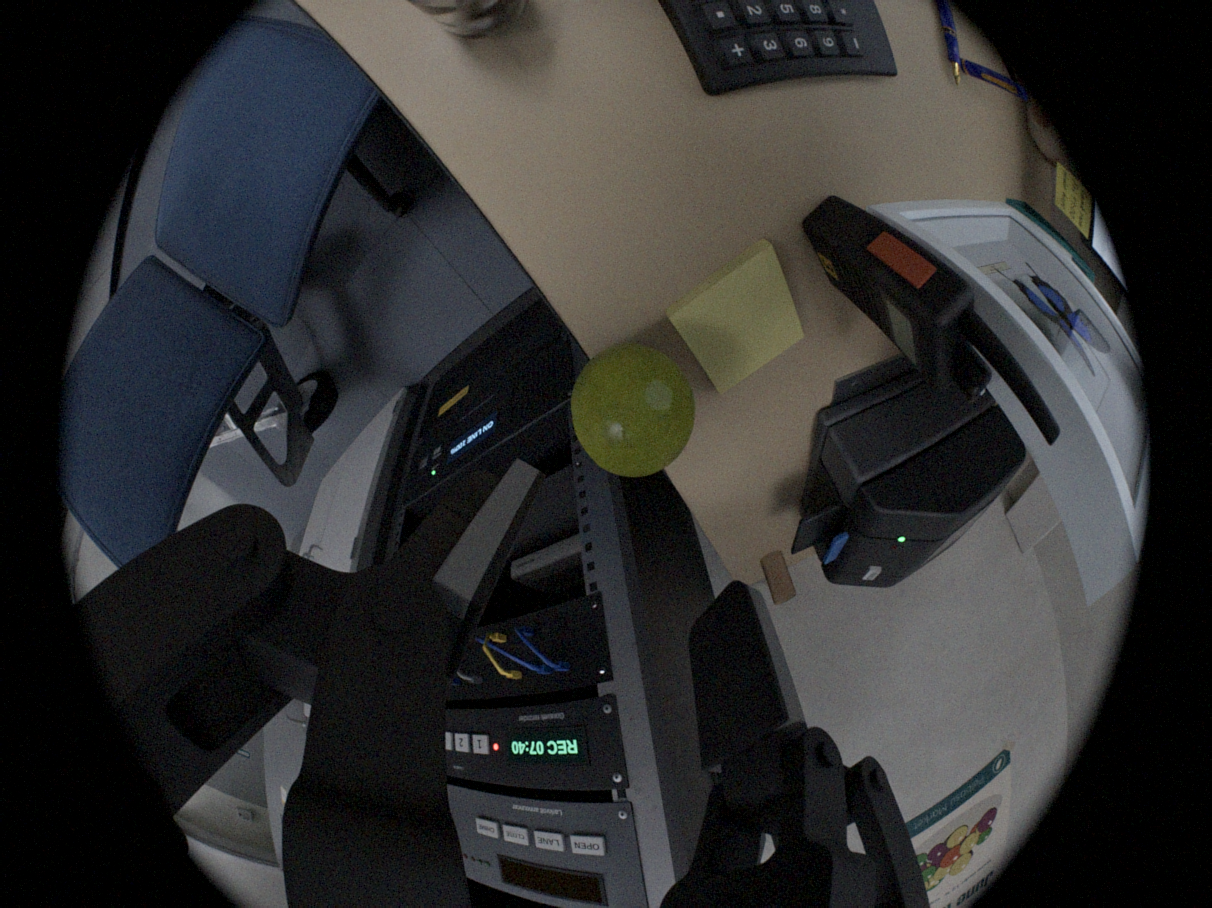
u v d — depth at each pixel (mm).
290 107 140
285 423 686
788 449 315
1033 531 249
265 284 302
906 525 202
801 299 193
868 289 126
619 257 166
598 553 367
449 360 906
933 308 83
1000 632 270
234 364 286
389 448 801
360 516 658
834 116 99
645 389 155
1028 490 263
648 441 160
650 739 242
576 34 77
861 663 446
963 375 93
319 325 776
